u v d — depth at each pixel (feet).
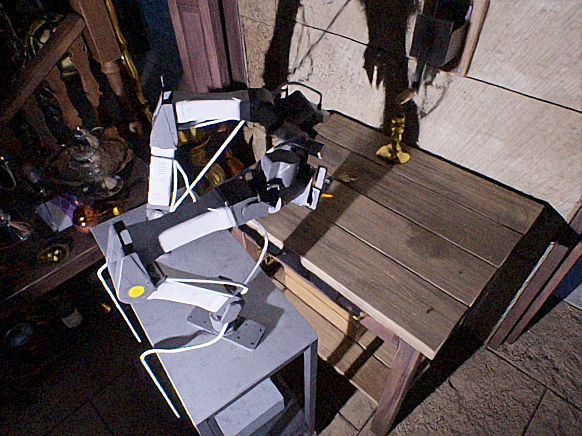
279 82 6.223
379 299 3.455
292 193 2.700
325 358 5.236
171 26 11.345
